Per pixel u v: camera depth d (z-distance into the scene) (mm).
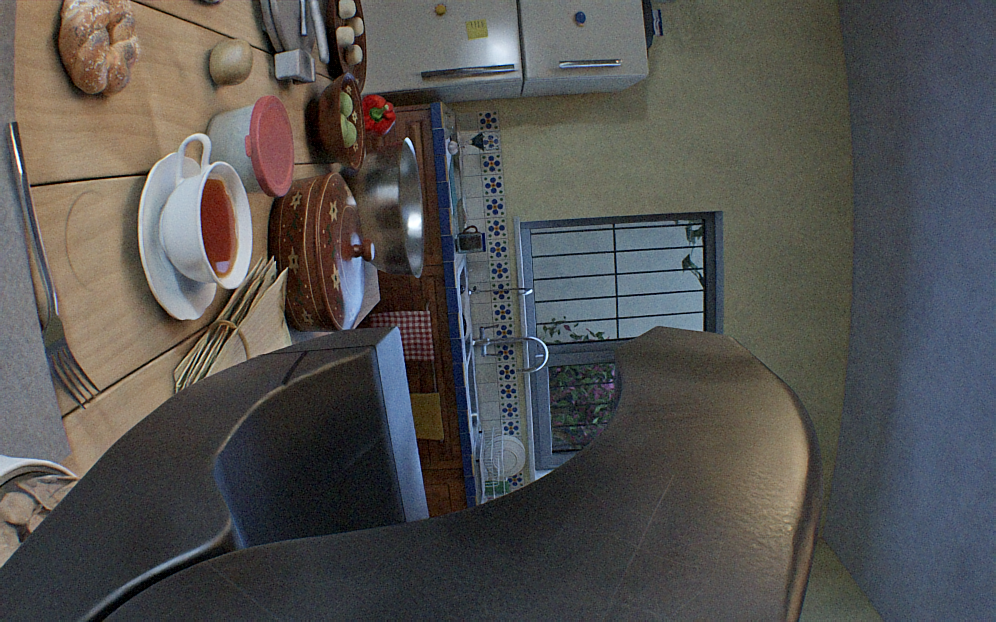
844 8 2711
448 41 2240
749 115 2922
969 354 2027
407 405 132
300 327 795
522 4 2202
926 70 2119
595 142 2981
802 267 3071
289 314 767
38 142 319
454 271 2499
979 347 1957
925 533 2269
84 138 372
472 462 2667
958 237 2073
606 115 2952
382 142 2448
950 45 1904
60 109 341
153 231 460
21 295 300
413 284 2555
